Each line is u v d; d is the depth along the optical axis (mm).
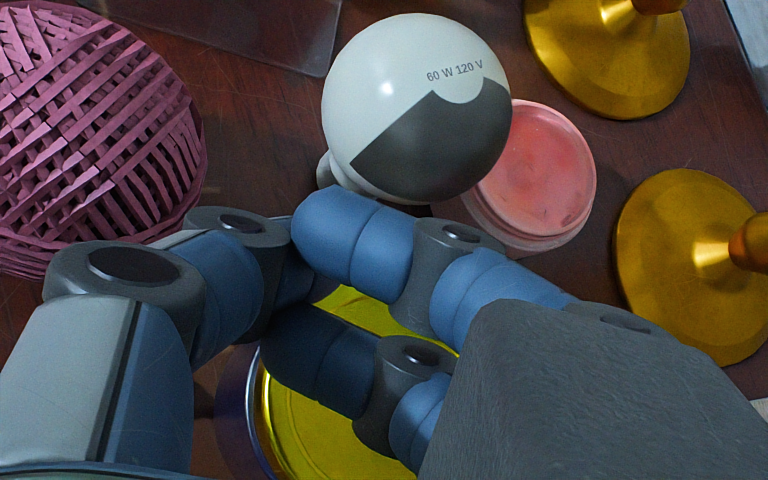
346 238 140
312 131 337
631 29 381
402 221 141
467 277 129
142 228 245
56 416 76
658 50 395
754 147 422
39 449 71
